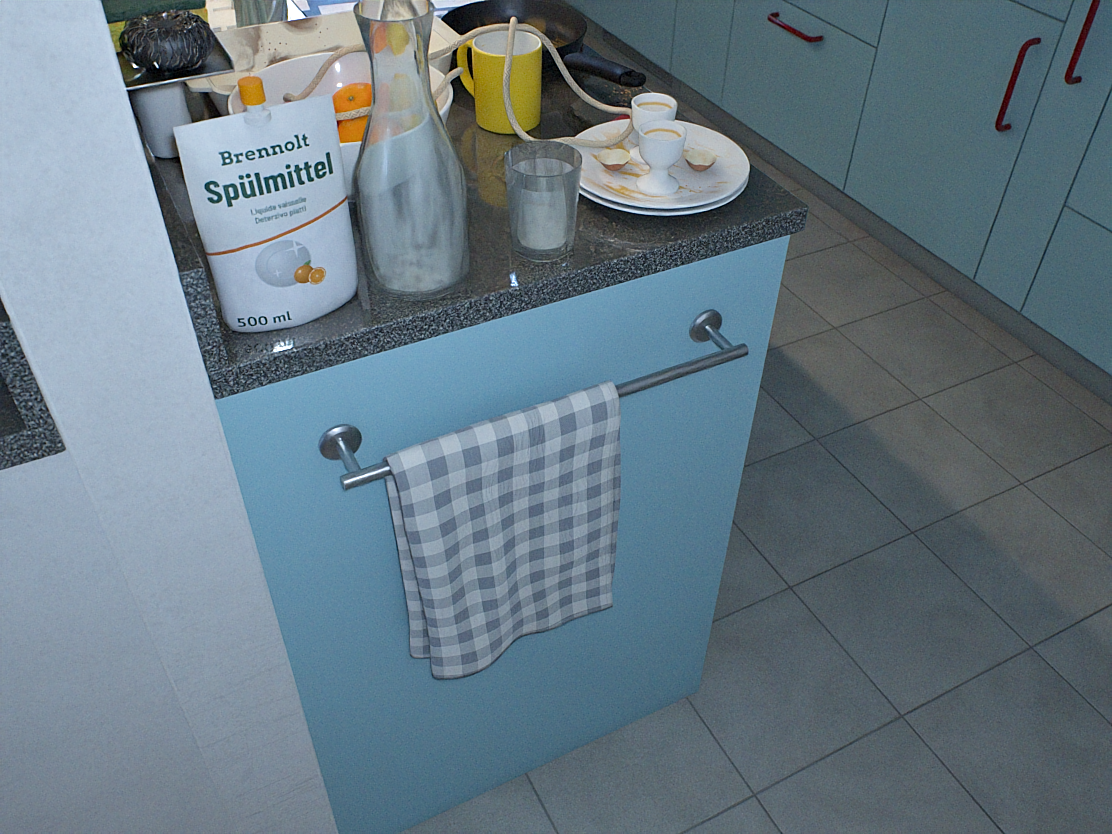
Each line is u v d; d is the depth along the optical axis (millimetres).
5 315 714
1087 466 2082
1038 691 1669
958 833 1483
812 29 2651
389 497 959
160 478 868
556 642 1348
